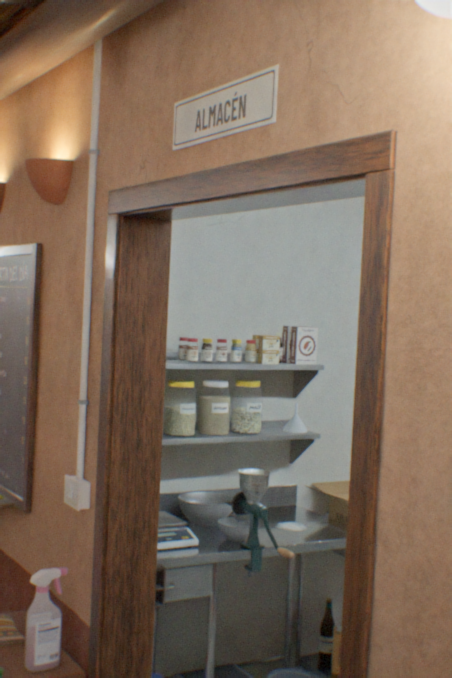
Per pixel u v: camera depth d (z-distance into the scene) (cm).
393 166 142.1
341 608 445.8
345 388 439.1
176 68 210.8
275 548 345.5
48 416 283.5
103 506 240.0
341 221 432.0
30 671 247.4
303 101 165.4
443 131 133.7
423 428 136.0
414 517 137.3
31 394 292.4
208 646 343.4
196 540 344.5
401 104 141.9
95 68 250.0
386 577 142.6
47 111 290.8
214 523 376.2
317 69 161.8
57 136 281.9
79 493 249.6
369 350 145.4
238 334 407.0
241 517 354.0
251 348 387.3
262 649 423.6
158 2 204.9
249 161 179.0
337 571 443.2
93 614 244.4
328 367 433.2
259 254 410.1
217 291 400.3
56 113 283.2
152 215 231.6
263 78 176.9
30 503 294.4
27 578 297.9
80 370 260.3
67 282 271.3
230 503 353.0
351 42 153.4
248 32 182.9
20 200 313.8
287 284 418.6
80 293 261.7
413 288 138.6
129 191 229.6
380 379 143.4
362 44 150.8
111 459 239.4
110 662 242.7
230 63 188.9
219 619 410.8
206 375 400.0
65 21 230.0
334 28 157.6
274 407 419.0
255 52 180.4
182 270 391.0
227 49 190.2
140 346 241.7
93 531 249.0
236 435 388.2
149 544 246.5
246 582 417.0
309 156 161.1
